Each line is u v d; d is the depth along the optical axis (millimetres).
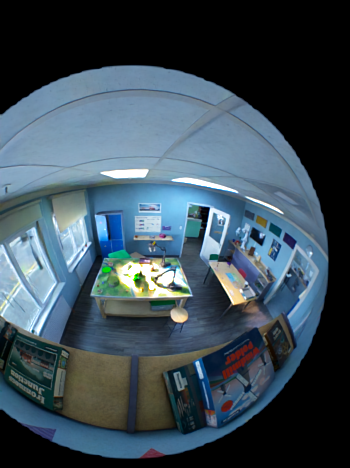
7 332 326
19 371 191
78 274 3079
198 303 2817
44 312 1695
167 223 3910
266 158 92
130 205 3640
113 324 2502
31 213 1291
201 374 215
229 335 1889
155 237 4035
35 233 1589
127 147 375
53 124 98
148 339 2183
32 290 1502
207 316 2455
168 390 244
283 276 1514
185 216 3711
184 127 161
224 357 219
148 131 219
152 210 3681
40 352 304
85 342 2101
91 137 232
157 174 1475
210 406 104
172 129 188
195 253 4857
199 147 276
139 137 268
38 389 164
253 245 2969
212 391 141
